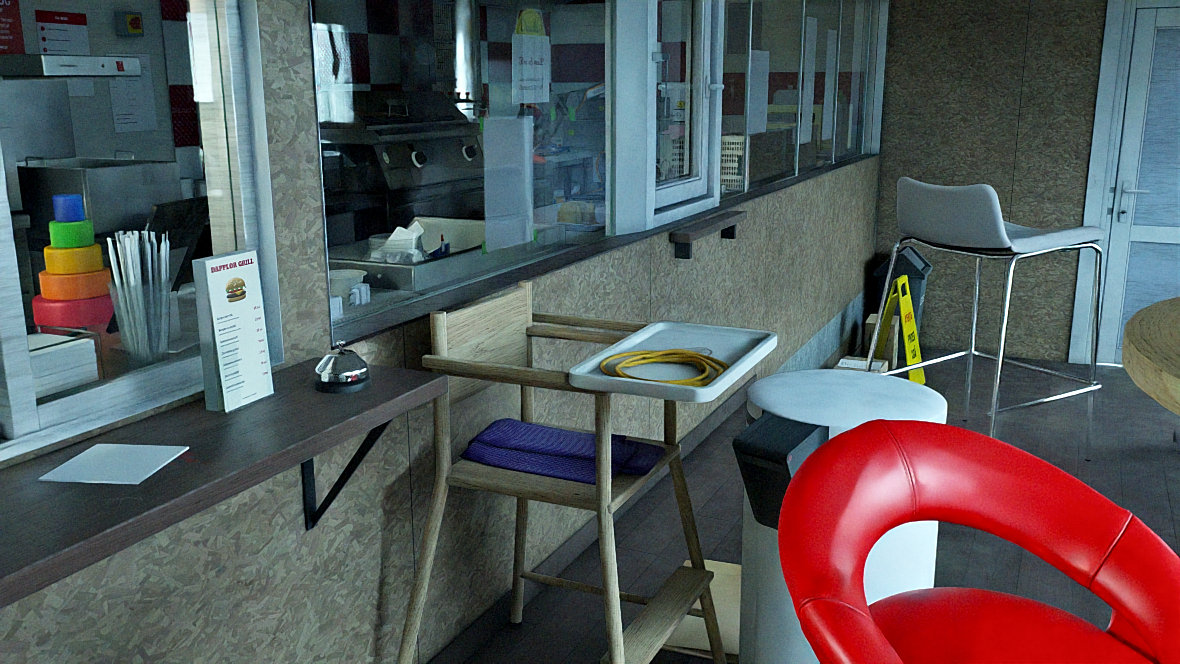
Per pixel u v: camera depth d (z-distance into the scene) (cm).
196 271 140.7
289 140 163.7
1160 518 302.3
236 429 138.0
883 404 177.4
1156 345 75.0
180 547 151.3
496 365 176.3
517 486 184.3
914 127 627.5
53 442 130.1
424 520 209.6
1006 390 563.9
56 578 102.4
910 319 565.2
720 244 367.3
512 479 187.5
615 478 187.8
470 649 230.4
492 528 235.7
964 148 618.2
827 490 118.7
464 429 220.3
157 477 121.4
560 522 268.3
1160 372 69.3
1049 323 619.0
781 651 184.0
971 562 274.9
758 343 193.5
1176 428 502.3
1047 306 617.5
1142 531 123.2
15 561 100.5
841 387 186.5
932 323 647.5
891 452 125.6
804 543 111.5
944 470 127.2
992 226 308.4
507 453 196.0
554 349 255.6
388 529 198.4
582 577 267.1
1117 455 352.6
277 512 169.4
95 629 139.1
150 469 123.1
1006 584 263.0
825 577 108.2
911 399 180.4
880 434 126.9
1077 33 581.1
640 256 300.6
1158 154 578.6
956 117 616.4
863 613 106.6
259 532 166.0
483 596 234.9
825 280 529.5
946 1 605.5
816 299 514.9
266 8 156.6
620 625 177.3
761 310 424.7
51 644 133.2
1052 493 127.2
